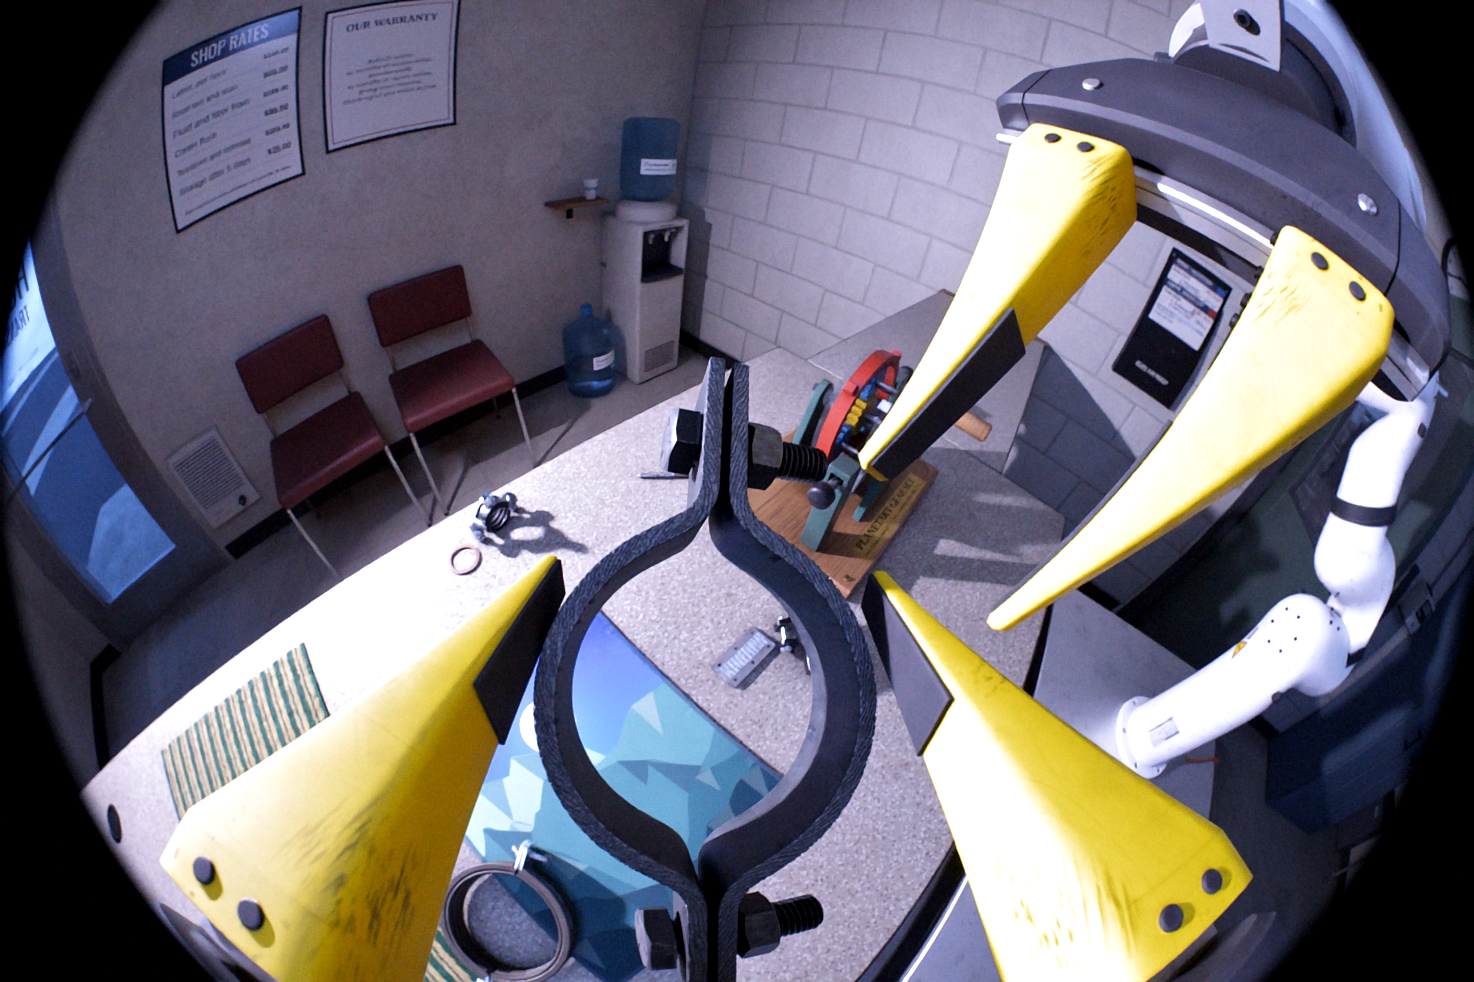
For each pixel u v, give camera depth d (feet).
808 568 0.354
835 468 1.371
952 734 0.200
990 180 3.952
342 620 1.101
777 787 0.350
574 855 0.792
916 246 5.011
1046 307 0.275
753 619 1.464
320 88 1.948
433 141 3.475
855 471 1.372
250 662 0.817
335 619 1.092
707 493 0.359
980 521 1.980
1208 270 2.622
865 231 5.361
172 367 1.923
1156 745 0.954
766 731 1.172
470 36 2.847
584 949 0.581
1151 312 3.282
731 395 0.411
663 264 6.826
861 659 0.330
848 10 3.616
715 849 0.288
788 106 4.982
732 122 5.654
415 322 4.491
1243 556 2.805
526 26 3.224
